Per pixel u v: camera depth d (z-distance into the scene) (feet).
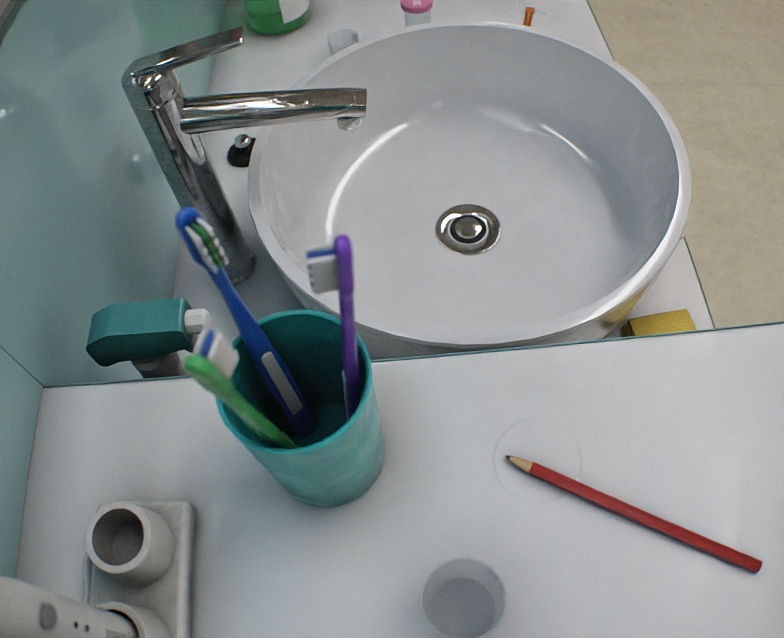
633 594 1.103
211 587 1.179
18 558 1.226
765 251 4.212
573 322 1.617
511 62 2.332
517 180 2.362
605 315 1.636
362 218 2.326
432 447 1.285
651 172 2.054
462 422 1.305
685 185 1.803
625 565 1.132
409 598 1.143
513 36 2.248
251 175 1.964
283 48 3.015
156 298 2.182
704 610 1.070
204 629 1.139
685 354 1.330
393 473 1.265
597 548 1.154
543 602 1.116
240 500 1.262
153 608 1.120
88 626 0.868
